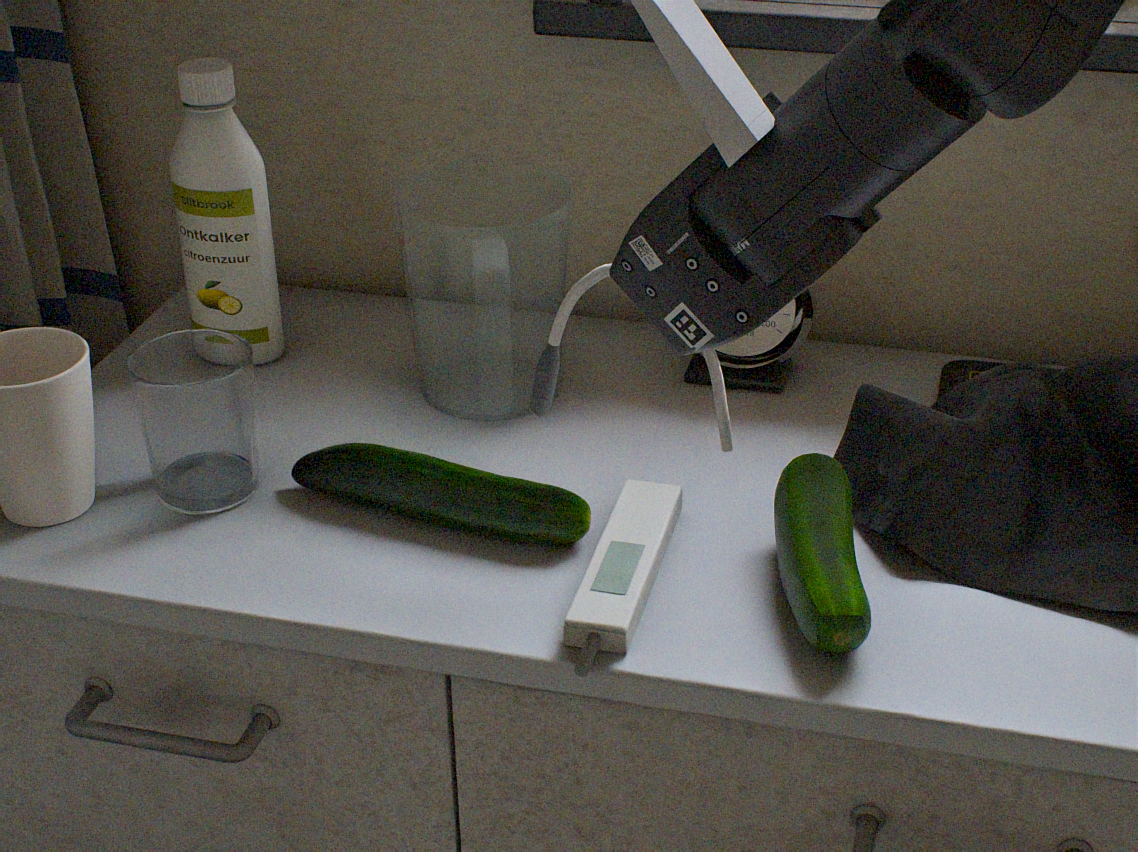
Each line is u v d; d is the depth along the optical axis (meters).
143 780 1.061
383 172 1.278
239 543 1.017
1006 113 0.722
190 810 1.063
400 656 0.938
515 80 1.214
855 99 0.739
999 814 0.901
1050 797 0.887
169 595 0.971
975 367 1.197
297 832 1.048
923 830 0.919
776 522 0.971
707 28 0.776
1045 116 1.129
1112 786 0.873
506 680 0.927
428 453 1.106
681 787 0.949
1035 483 1.013
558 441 1.118
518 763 0.972
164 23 1.263
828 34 1.109
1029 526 0.996
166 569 0.994
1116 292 1.177
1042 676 0.896
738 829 0.953
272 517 1.041
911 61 0.728
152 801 1.068
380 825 1.026
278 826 1.050
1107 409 1.040
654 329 1.260
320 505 1.053
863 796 0.918
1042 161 1.145
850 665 0.906
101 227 1.340
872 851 0.900
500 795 0.988
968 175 1.163
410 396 1.174
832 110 0.749
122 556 1.006
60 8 1.276
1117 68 1.073
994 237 1.180
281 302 1.309
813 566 0.916
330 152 1.281
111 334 1.397
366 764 1.004
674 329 0.869
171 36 1.267
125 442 1.124
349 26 1.226
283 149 1.290
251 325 1.197
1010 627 0.934
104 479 1.083
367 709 0.981
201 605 0.962
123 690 1.026
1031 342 1.211
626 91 1.196
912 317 1.225
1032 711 0.871
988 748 0.866
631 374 1.199
